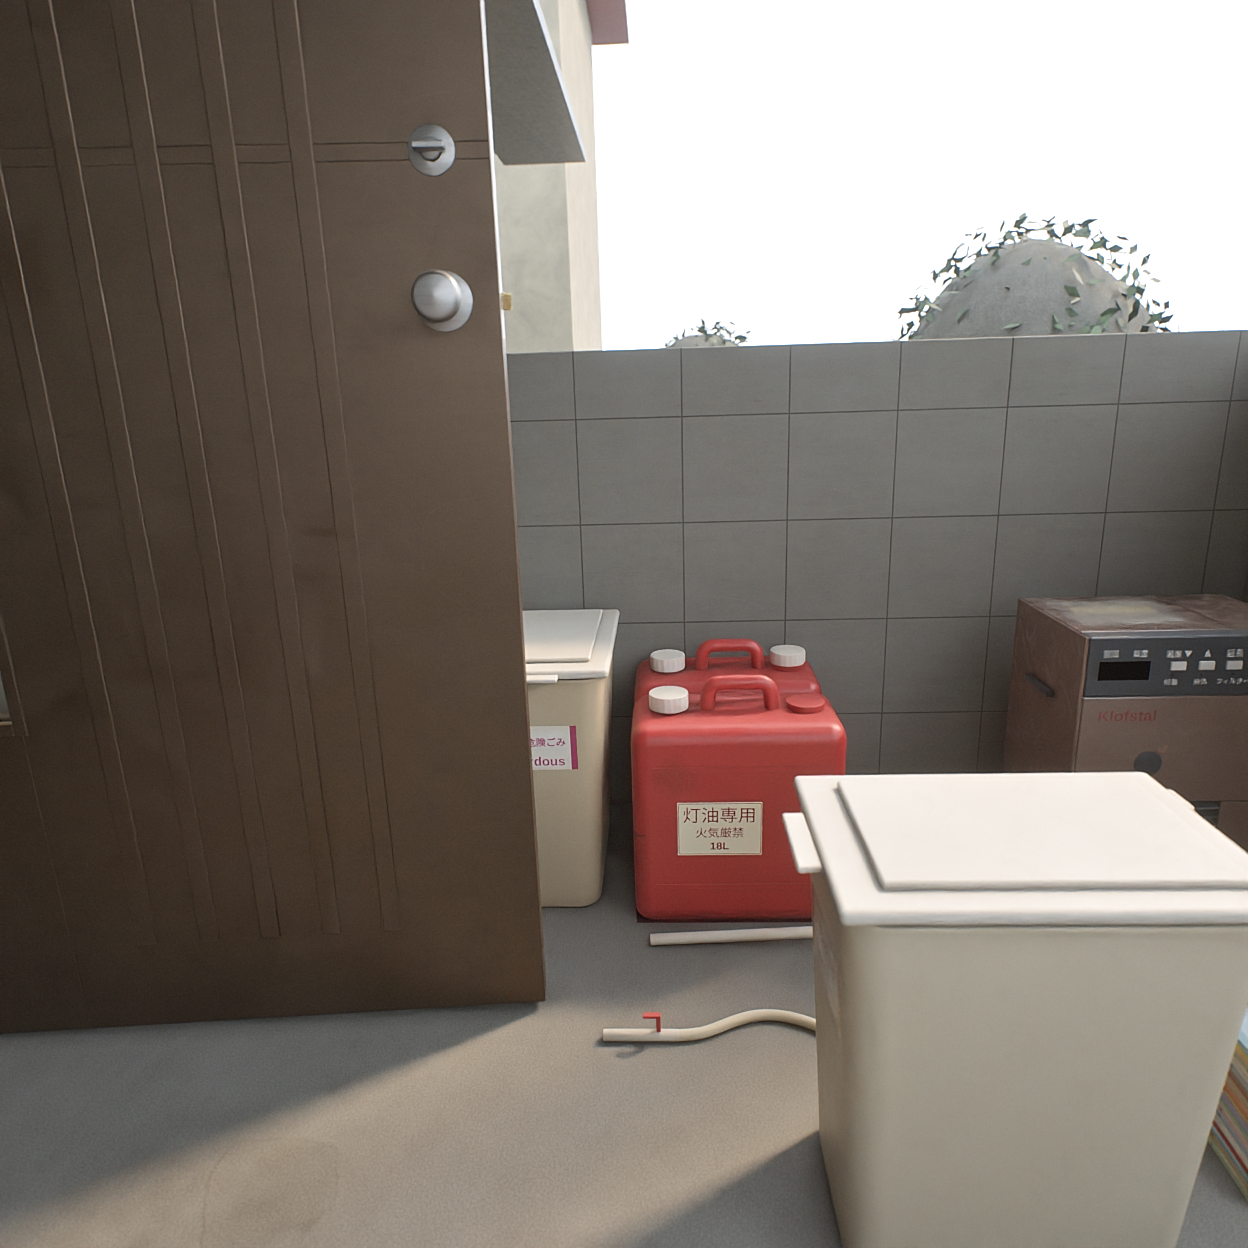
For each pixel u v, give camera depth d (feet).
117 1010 3.876
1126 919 2.237
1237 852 2.490
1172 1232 2.626
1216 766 4.401
